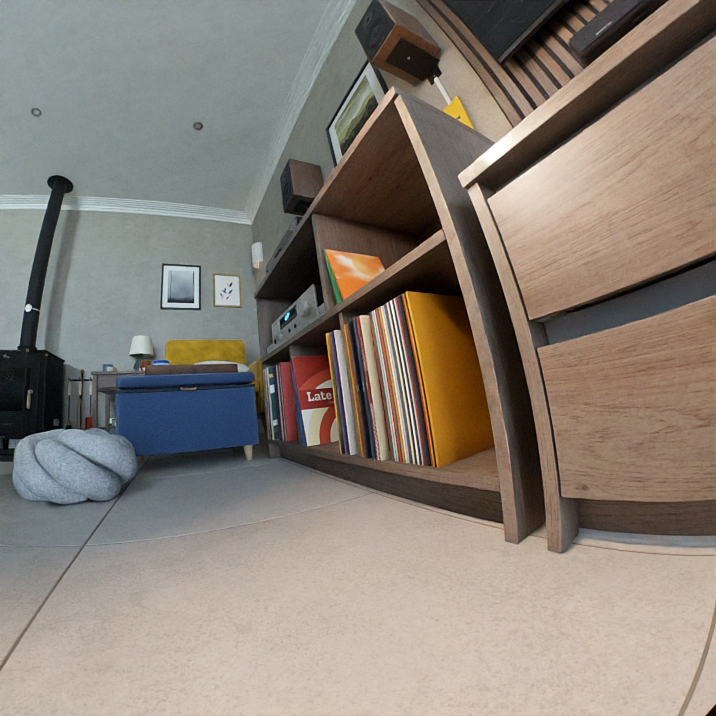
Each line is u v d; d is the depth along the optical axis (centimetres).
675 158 14.2
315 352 107.8
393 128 56.5
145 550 40.2
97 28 121.3
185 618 24.0
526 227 30.0
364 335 62.9
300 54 163.1
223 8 128.2
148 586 29.8
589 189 22.7
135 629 21.4
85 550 38.2
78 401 207.3
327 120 162.8
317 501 61.5
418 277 55.4
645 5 19.3
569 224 25.2
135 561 36.3
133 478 97.3
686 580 10.4
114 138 204.6
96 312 249.0
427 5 78.8
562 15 40.4
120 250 272.4
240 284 309.6
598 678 8.0
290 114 208.2
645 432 18.2
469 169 35.7
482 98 71.0
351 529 44.6
